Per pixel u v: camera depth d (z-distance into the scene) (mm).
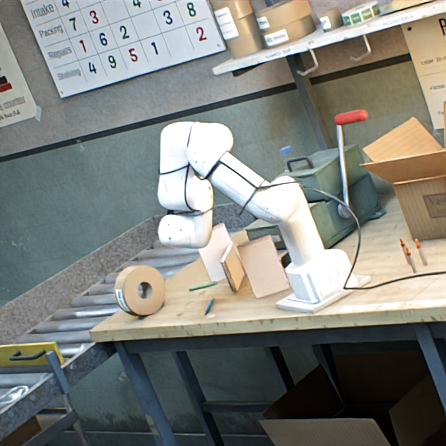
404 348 3981
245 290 3356
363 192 3524
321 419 3387
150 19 4094
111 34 4243
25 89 4682
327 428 3399
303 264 3013
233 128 4071
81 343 3632
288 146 3812
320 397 3755
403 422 3328
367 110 3688
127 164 4485
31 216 4992
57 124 4648
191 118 4178
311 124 3774
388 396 3690
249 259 3222
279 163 4003
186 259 4015
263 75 3894
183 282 3673
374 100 3656
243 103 3998
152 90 4244
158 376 4882
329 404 3770
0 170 5000
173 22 4032
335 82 3722
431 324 2792
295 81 3745
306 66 3769
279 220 2904
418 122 3322
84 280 4170
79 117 4550
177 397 4858
